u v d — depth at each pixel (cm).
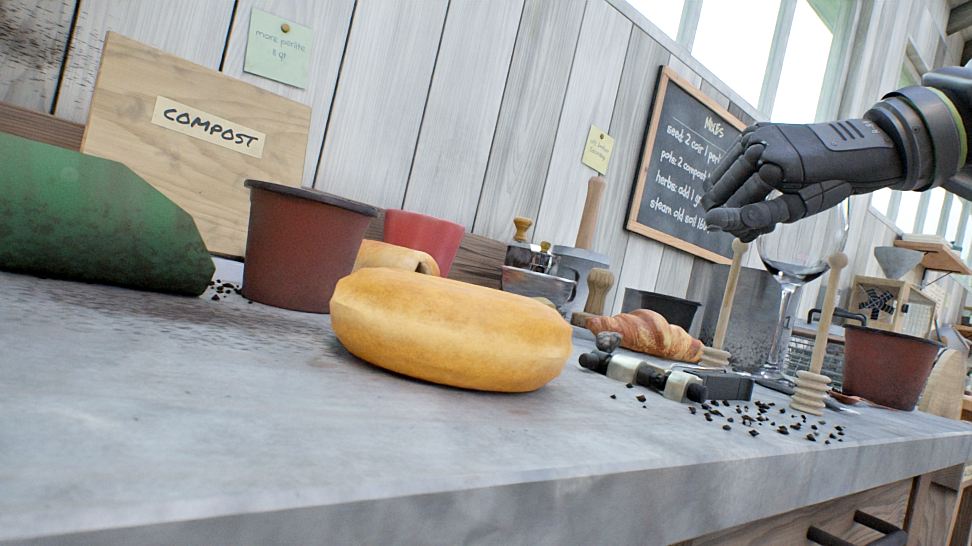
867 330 57.3
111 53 49.3
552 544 13.9
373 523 10.4
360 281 20.3
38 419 10.0
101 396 11.8
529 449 14.9
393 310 19.0
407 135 82.6
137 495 8.2
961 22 240.1
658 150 120.6
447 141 87.2
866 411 46.8
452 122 87.3
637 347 53.3
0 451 8.6
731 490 20.0
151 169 50.4
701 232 136.4
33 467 8.4
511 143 95.5
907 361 55.6
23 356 13.2
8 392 10.9
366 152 78.8
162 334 18.4
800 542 37.1
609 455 16.0
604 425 19.7
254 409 13.1
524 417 18.2
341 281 21.9
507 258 84.1
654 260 127.3
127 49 50.1
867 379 57.4
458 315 18.7
